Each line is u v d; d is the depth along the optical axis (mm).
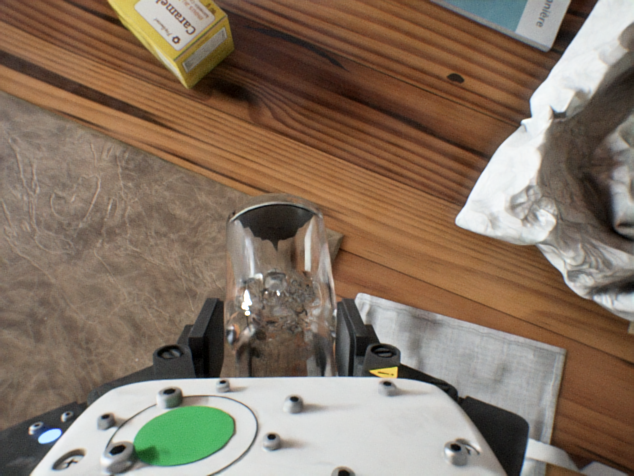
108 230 325
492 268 345
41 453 107
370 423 96
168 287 323
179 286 324
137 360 316
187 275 325
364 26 359
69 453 87
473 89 360
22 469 103
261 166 340
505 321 341
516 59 366
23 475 101
